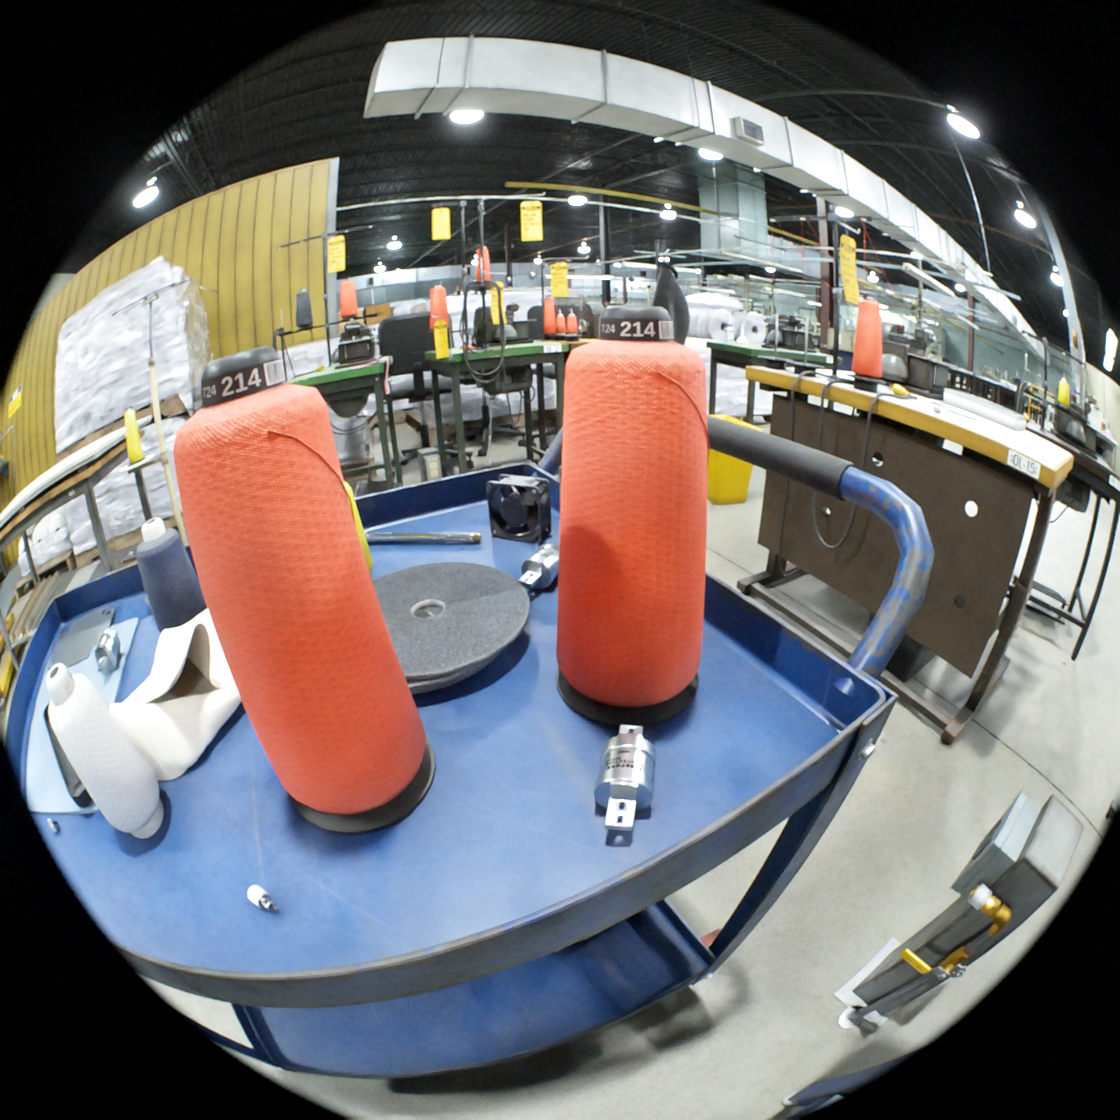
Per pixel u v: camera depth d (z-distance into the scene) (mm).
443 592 381
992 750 894
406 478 2912
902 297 6617
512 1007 452
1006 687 1084
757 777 245
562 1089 390
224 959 121
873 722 225
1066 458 727
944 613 960
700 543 254
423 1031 395
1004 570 779
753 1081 347
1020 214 3660
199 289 2657
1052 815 262
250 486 143
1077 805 552
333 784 197
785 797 207
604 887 158
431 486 575
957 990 319
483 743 277
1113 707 755
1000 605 800
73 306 1706
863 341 976
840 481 310
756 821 202
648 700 278
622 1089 385
